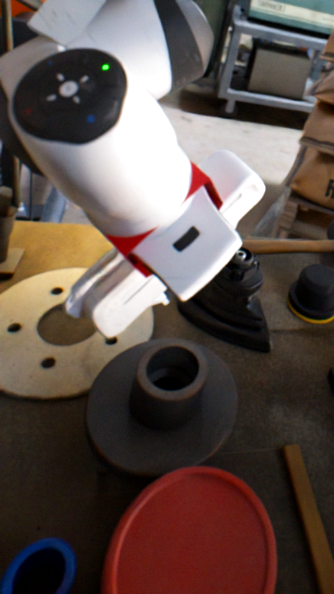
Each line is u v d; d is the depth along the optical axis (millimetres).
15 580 355
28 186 2091
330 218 1710
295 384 591
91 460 452
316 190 1487
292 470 485
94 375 525
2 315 564
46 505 411
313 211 1725
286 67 3504
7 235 625
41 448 450
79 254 698
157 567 330
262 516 374
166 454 423
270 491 469
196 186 393
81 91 301
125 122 304
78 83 304
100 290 413
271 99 3443
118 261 418
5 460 433
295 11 3417
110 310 424
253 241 792
